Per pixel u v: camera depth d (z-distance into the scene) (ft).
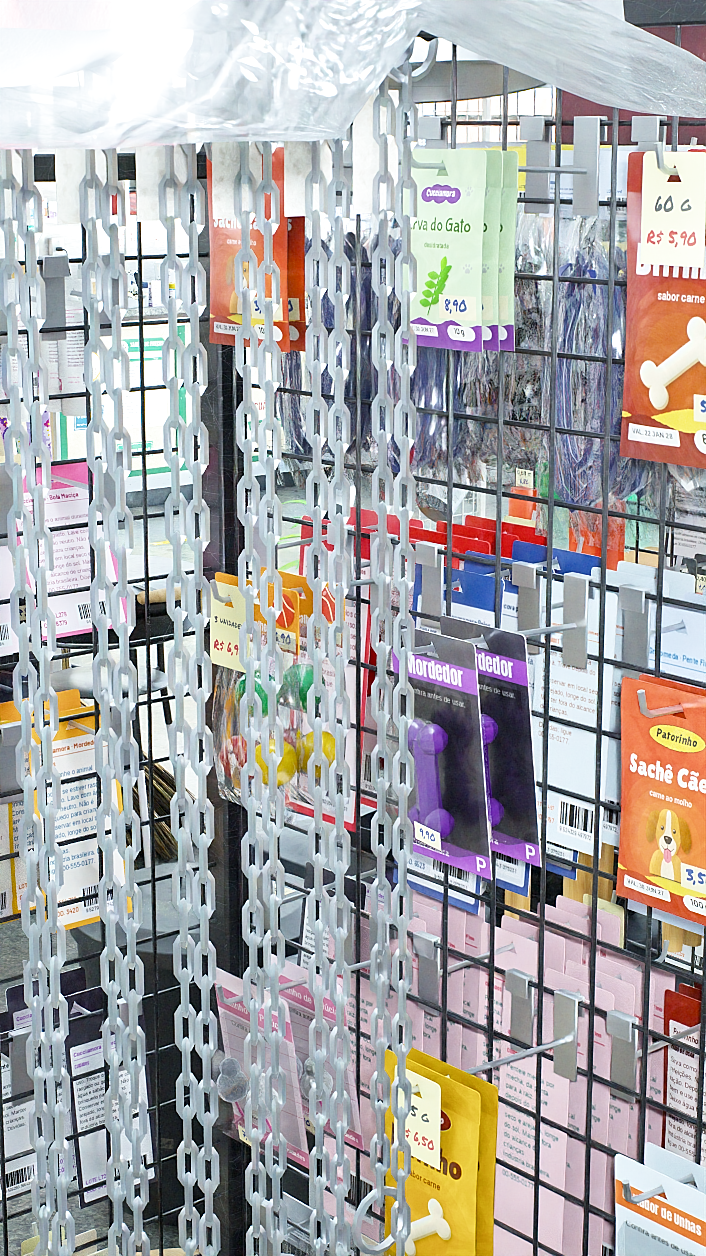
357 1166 5.784
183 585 2.597
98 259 2.443
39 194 2.329
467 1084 4.822
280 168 4.803
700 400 3.944
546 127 4.753
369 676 5.892
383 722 2.841
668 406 4.004
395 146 2.718
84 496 5.872
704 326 3.912
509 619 5.423
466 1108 4.754
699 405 3.948
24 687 19.322
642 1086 4.927
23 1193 5.941
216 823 5.986
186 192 2.461
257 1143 2.827
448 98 5.985
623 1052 4.993
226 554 5.797
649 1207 4.400
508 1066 5.372
